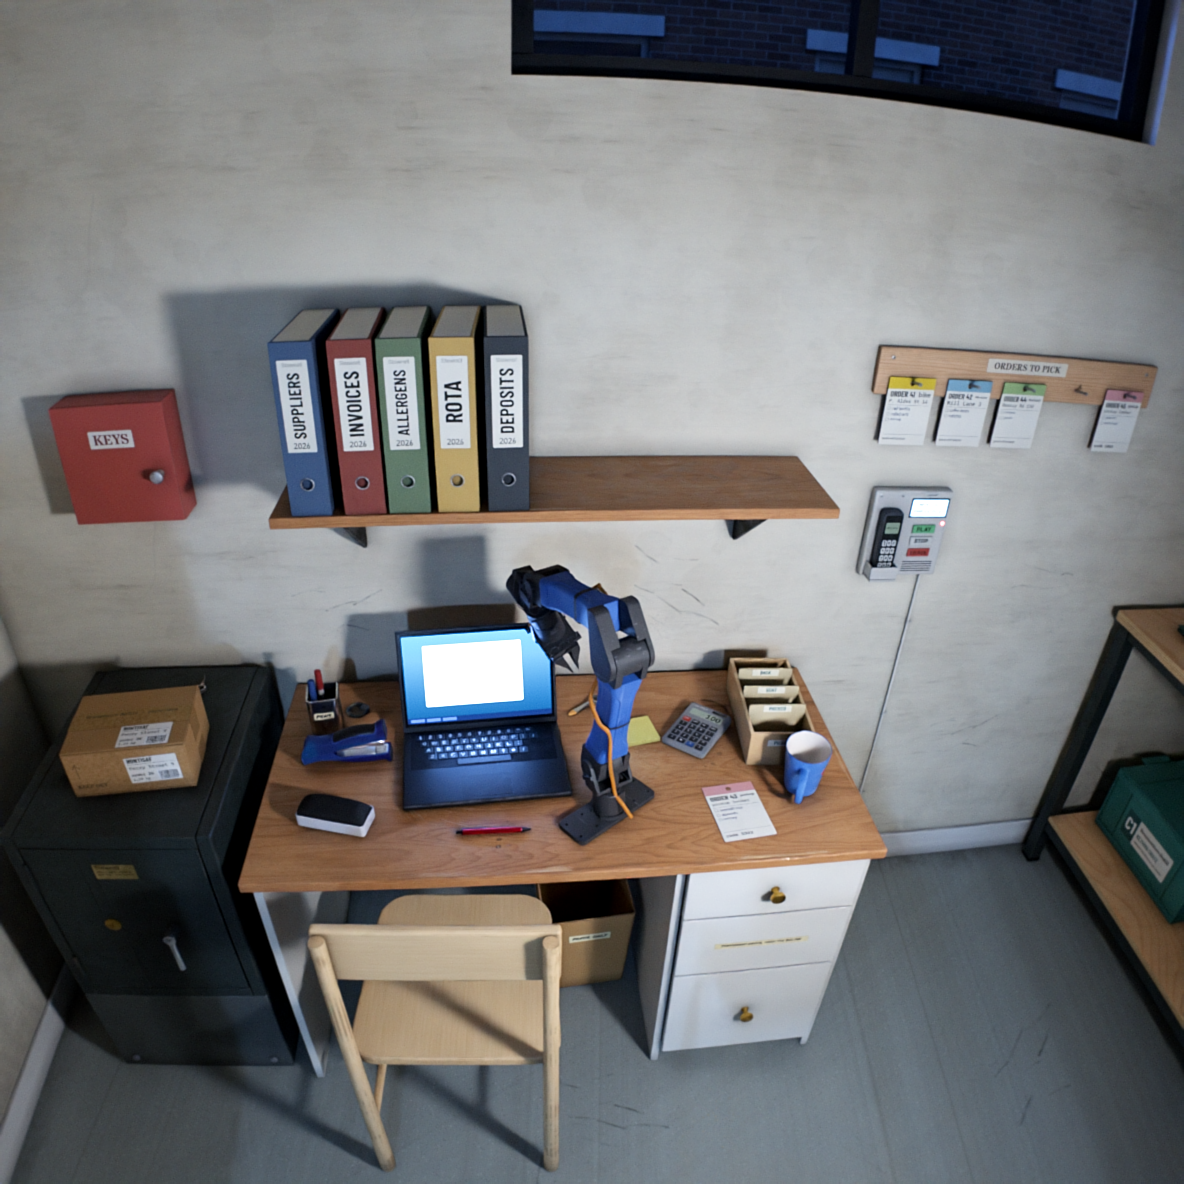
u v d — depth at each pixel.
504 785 1.663
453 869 1.498
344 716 1.852
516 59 1.363
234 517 1.727
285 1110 1.786
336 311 1.496
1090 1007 2.030
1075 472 1.861
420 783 1.660
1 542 1.693
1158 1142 1.696
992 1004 2.055
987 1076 1.882
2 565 1.722
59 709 1.939
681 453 1.752
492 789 1.652
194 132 1.328
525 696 1.811
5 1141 1.570
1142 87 1.440
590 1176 1.696
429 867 1.500
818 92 1.393
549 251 1.510
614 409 1.687
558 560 1.860
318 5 1.243
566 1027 2.009
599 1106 1.836
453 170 1.417
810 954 1.734
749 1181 1.687
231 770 1.605
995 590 2.019
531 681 1.805
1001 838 2.520
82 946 1.594
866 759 2.281
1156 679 2.248
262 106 1.321
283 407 1.359
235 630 1.872
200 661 1.907
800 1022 1.883
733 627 2.001
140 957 1.623
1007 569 1.989
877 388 1.693
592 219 1.486
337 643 1.918
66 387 1.538
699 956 1.694
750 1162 1.724
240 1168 1.660
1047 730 2.303
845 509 1.859
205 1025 1.767
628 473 1.661
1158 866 2.073
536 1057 1.479
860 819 1.625
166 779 1.539
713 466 1.707
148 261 1.435
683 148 1.431
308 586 1.832
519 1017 1.547
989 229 1.547
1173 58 1.369
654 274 1.550
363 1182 1.660
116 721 1.544
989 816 2.474
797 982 1.788
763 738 1.718
